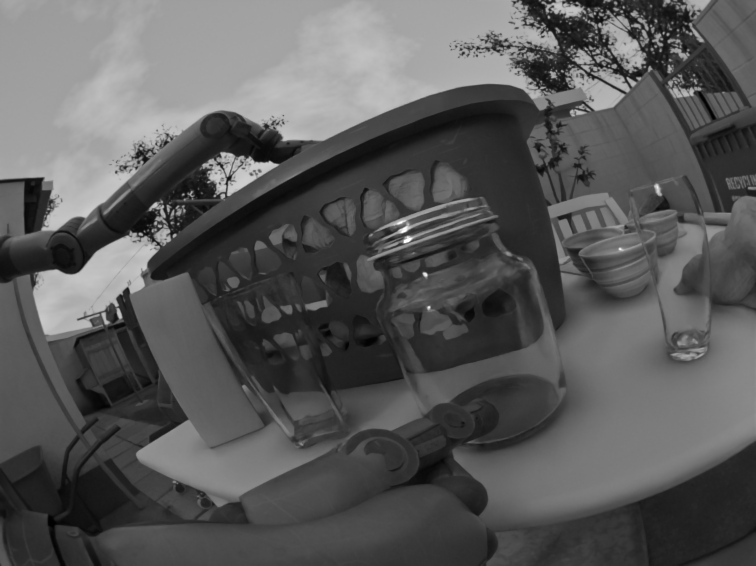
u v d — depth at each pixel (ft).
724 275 0.455
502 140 0.811
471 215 0.527
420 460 0.282
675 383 0.418
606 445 0.392
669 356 0.512
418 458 0.270
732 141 1.500
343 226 0.999
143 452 0.942
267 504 0.170
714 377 0.341
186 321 0.961
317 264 1.048
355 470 0.228
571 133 8.626
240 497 0.184
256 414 1.026
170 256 1.114
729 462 0.930
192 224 1.035
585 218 9.276
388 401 0.978
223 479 0.677
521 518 0.338
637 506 1.323
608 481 0.308
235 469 0.733
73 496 1.566
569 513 0.306
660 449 0.296
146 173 1.080
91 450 2.247
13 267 0.845
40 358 2.797
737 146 1.428
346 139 0.799
